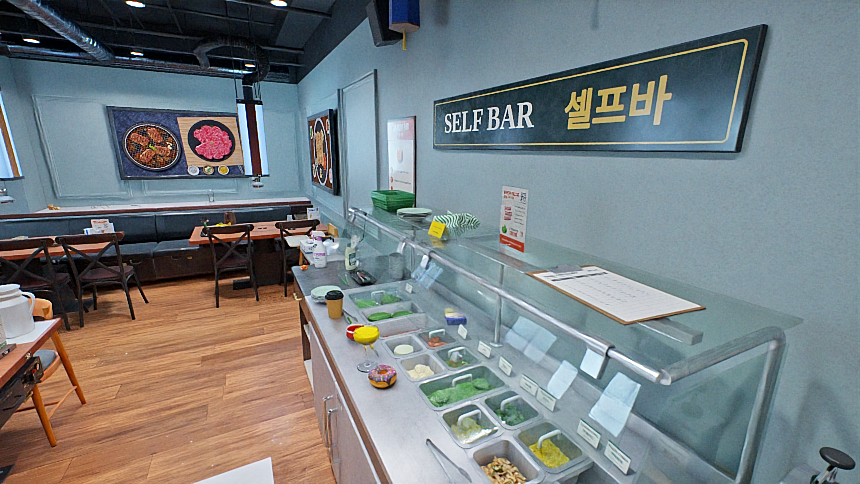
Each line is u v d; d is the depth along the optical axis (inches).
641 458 42.08
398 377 56.11
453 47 74.06
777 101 31.47
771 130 31.99
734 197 34.79
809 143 30.03
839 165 28.71
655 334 42.93
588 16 46.45
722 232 35.94
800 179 30.70
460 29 71.28
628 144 42.49
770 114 31.95
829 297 29.93
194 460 84.09
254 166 171.54
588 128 46.99
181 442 89.12
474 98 67.99
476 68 68.02
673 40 38.09
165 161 215.75
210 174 227.09
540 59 54.11
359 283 93.08
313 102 195.32
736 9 33.32
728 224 35.43
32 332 80.03
